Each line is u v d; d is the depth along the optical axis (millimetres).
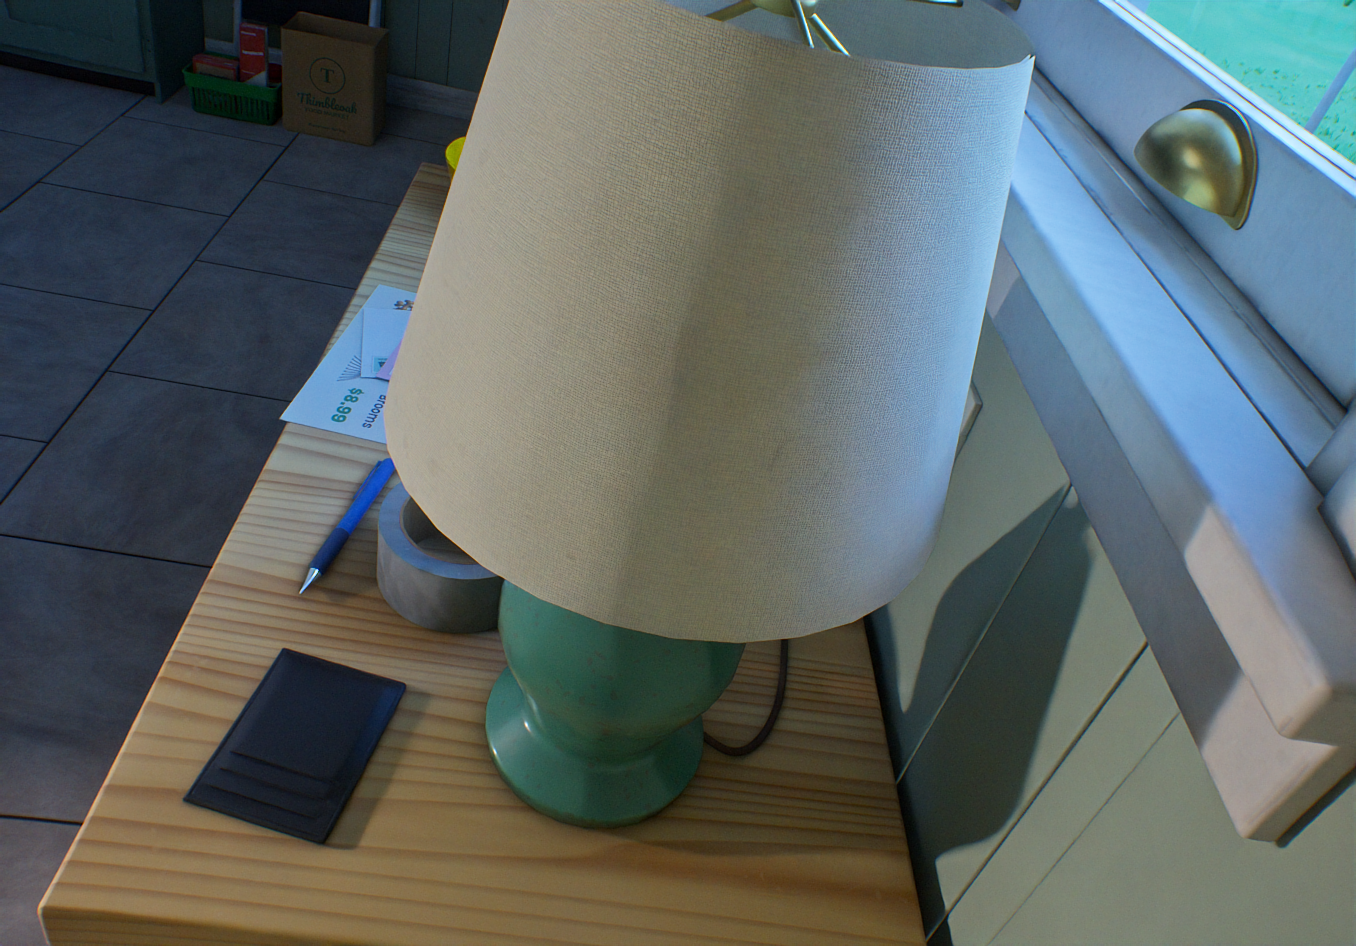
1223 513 304
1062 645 473
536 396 327
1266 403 369
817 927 518
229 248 2373
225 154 2740
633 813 532
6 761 1296
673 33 273
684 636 351
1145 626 389
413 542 604
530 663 477
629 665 461
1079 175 535
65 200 2388
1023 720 497
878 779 599
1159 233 490
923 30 400
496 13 3094
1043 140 571
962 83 286
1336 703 255
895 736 654
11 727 1333
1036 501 521
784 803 572
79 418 1820
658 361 308
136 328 2061
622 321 306
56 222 2306
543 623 470
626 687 464
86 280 2154
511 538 349
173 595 1559
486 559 357
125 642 1474
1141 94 558
